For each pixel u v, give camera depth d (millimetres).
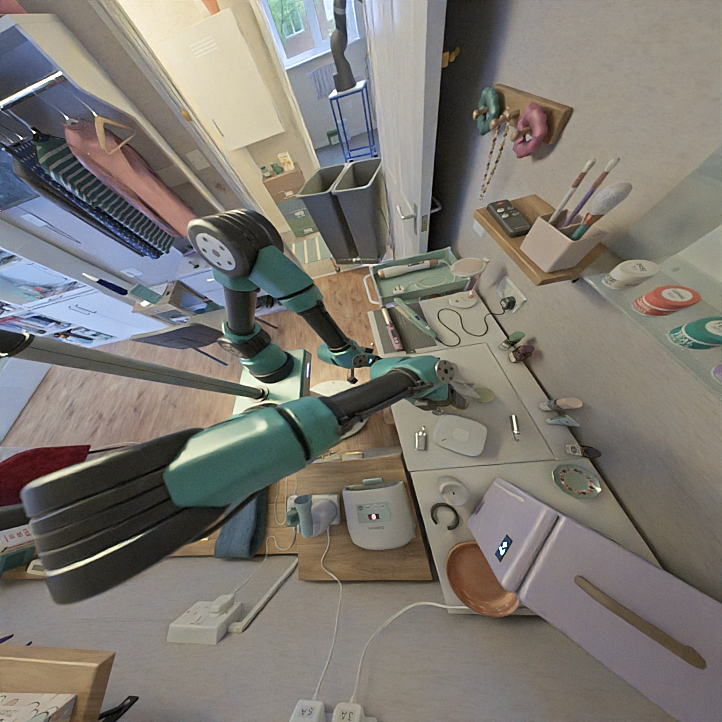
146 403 2021
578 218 360
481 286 905
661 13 268
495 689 367
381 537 618
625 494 525
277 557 863
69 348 365
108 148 1006
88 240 1613
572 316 521
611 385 477
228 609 572
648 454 443
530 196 518
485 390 707
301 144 2141
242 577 758
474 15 537
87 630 599
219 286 1736
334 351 506
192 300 2385
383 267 1074
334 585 665
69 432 2063
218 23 1396
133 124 1077
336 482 791
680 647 266
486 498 559
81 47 843
